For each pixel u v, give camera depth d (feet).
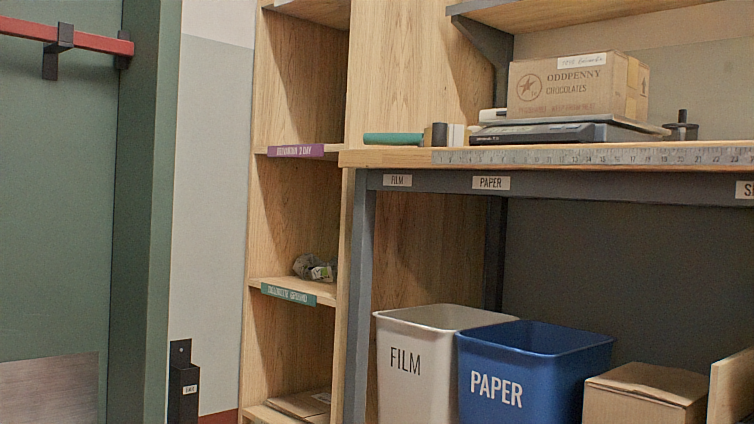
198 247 6.034
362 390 5.049
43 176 5.806
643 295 5.463
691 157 3.104
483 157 4.010
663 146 3.208
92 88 6.067
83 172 6.054
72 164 5.979
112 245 6.263
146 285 5.695
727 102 5.003
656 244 5.391
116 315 6.173
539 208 6.218
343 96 6.889
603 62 3.922
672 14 5.322
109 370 6.281
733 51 4.975
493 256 6.277
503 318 5.388
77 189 6.024
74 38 5.572
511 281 6.436
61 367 6.006
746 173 3.033
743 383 3.465
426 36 5.823
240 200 6.327
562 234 6.033
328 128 6.915
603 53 3.923
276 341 6.591
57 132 5.869
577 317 5.906
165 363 5.821
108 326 6.305
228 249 6.263
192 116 5.913
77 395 6.124
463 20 5.832
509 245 6.461
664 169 3.207
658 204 5.138
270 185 6.430
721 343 5.004
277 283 6.077
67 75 5.901
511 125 4.229
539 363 4.043
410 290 5.866
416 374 4.814
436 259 6.100
